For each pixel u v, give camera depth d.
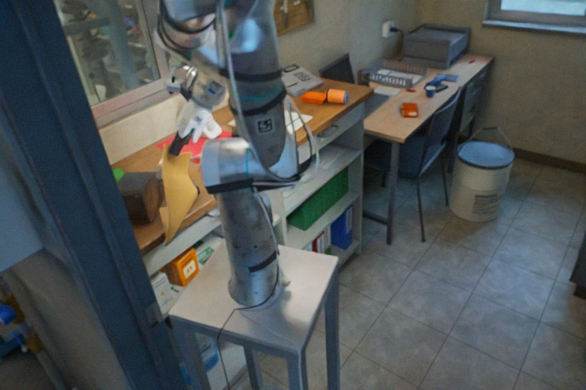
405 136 2.269
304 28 2.347
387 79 2.918
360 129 2.206
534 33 2.949
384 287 2.434
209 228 1.522
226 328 1.082
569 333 2.111
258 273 1.095
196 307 1.144
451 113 2.445
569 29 2.823
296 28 2.271
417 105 2.565
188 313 1.130
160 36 1.008
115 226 0.909
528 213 2.864
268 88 0.798
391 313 2.285
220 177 0.942
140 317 1.024
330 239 2.409
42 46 0.688
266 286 1.125
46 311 1.376
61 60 0.728
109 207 0.884
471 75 2.882
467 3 3.114
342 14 2.588
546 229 2.726
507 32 3.046
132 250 0.962
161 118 1.789
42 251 1.020
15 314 1.465
